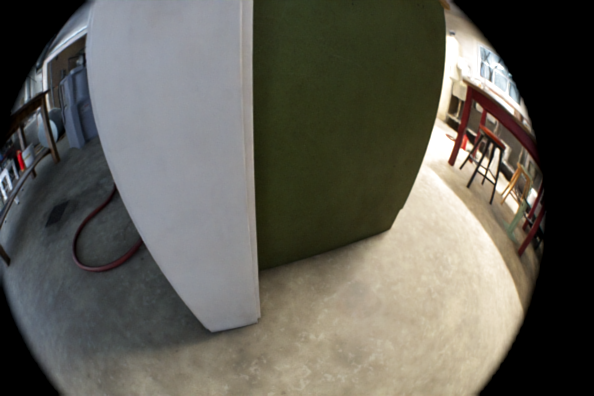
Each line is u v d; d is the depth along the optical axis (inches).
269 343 17.91
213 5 3.53
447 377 10.71
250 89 6.28
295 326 19.22
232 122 6.45
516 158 45.78
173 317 19.14
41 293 15.47
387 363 15.00
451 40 52.21
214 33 4.25
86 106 52.05
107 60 3.40
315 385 14.44
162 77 4.66
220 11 3.75
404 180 21.69
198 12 3.57
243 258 11.37
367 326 18.59
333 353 16.83
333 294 21.73
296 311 20.44
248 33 4.86
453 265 22.75
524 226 25.03
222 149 6.99
